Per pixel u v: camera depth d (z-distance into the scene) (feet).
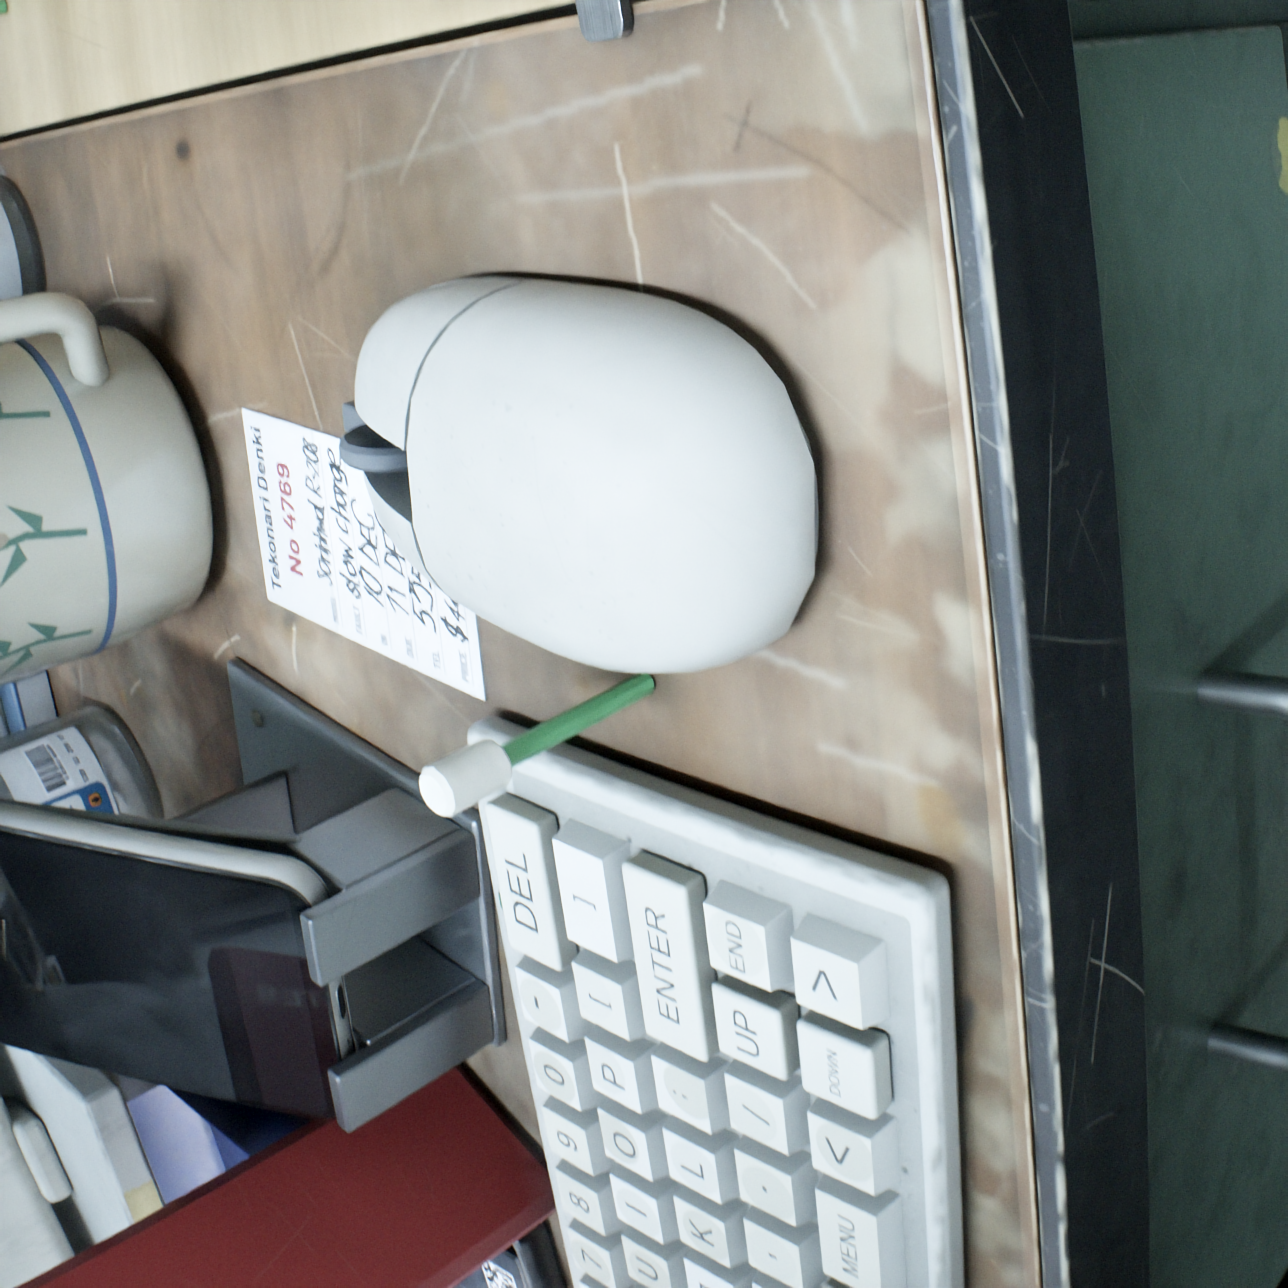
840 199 0.687
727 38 0.716
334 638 1.061
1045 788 0.672
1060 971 0.685
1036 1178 0.707
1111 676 0.728
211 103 1.052
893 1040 0.704
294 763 1.120
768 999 0.742
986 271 0.643
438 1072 0.958
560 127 0.804
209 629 1.205
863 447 0.702
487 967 0.989
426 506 0.744
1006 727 0.672
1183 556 0.983
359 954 0.887
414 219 0.905
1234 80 1.083
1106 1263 0.738
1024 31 0.674
